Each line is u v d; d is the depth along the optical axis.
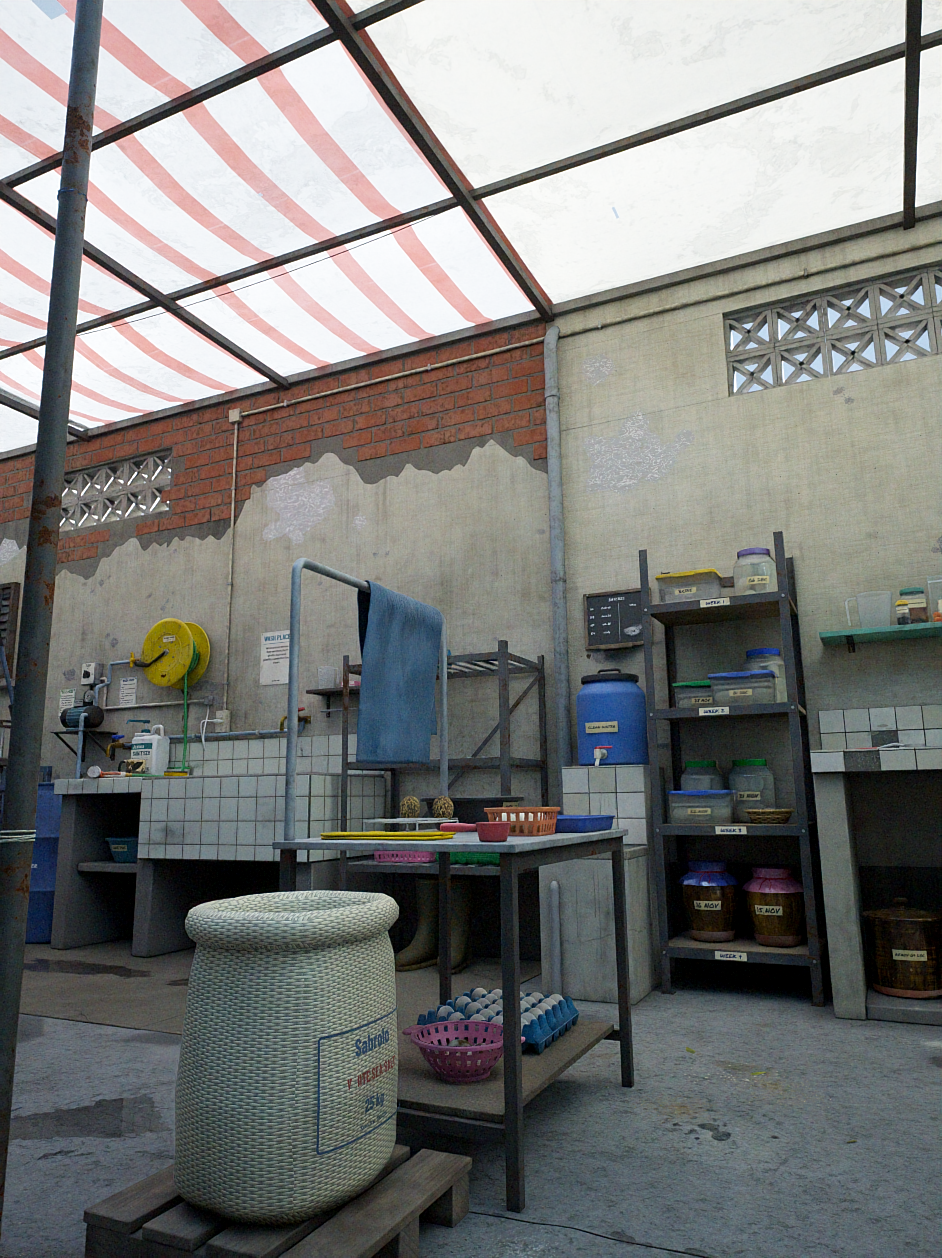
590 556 3.891
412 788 4.080
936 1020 2.589
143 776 4.295
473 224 3.567
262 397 4.915
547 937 3.055
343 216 3.498
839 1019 2.678
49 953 4.021
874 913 2.859
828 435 3.531
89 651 5.176
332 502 4.576
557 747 3.718
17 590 5.528
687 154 3.179
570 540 3.947
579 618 3.863
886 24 2.686
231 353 4.451
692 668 3.608
